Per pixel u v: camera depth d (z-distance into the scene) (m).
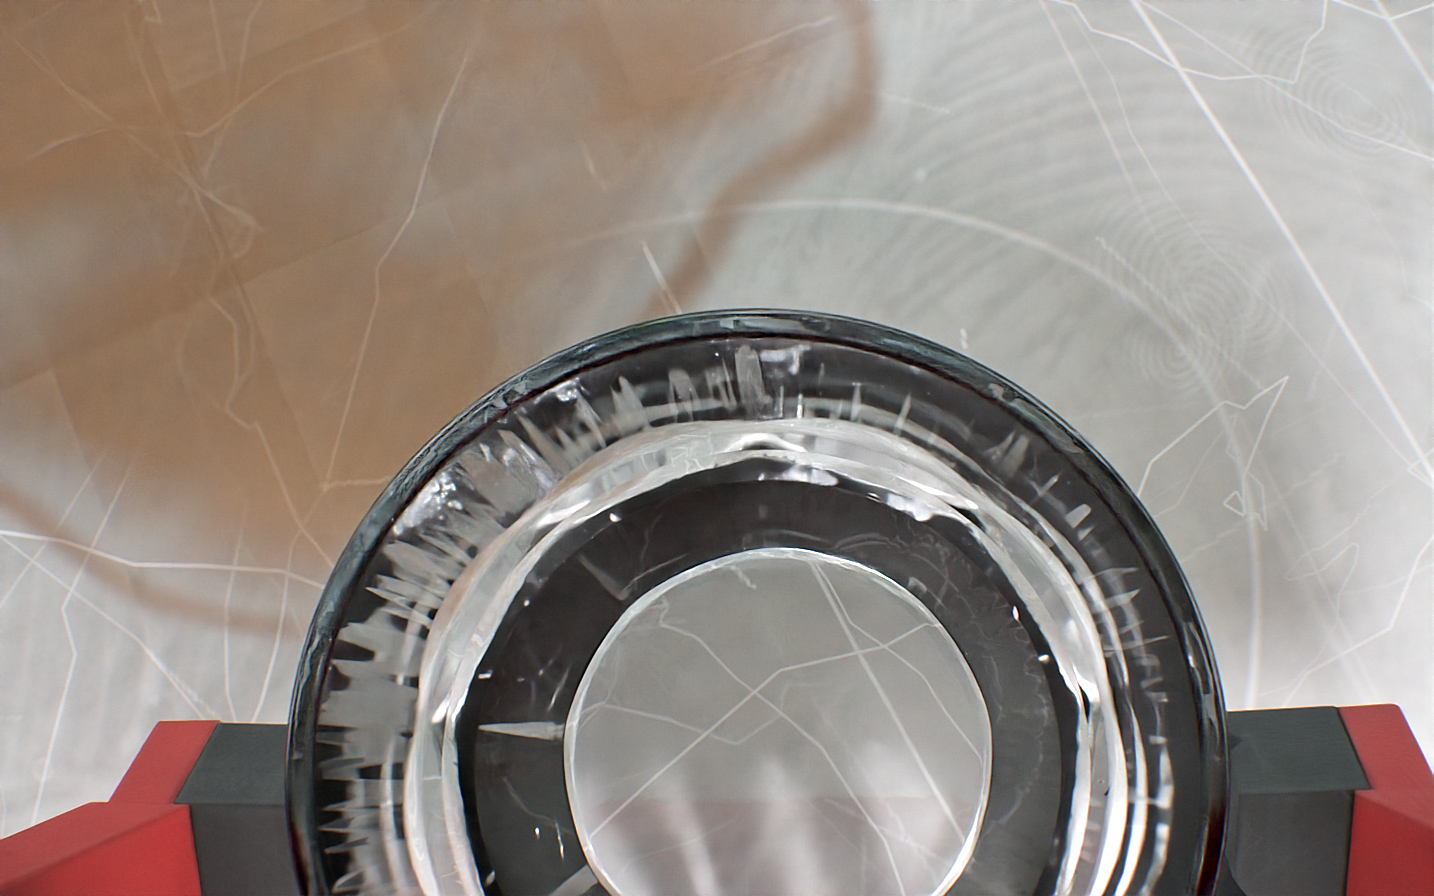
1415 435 0.229
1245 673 0.228
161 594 0.234
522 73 0.237
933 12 0.236
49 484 0.236
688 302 0.234
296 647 0.233
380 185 0.237
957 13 0.236
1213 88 0.234
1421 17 0.233
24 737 0.233
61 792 0.232
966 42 0.235
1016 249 0.233
